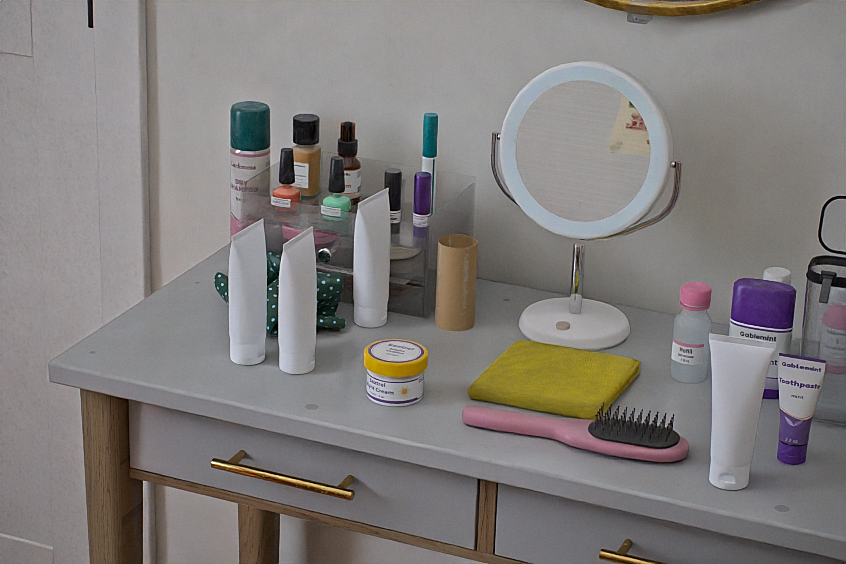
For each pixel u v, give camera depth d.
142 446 2.253
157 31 2.572
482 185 2.461
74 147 2.685
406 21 2.429
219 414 2.146
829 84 2.247
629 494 1.980
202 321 2.332
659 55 2.315
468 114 2.437
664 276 2.404
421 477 2.118
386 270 2.311
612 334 2.296
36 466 2.903
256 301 2.196
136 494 2.305
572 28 2.347
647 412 2.144
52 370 2.217
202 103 2.581
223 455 2.212
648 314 2.391
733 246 2.357
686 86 2.315
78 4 2.608
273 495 2.203
